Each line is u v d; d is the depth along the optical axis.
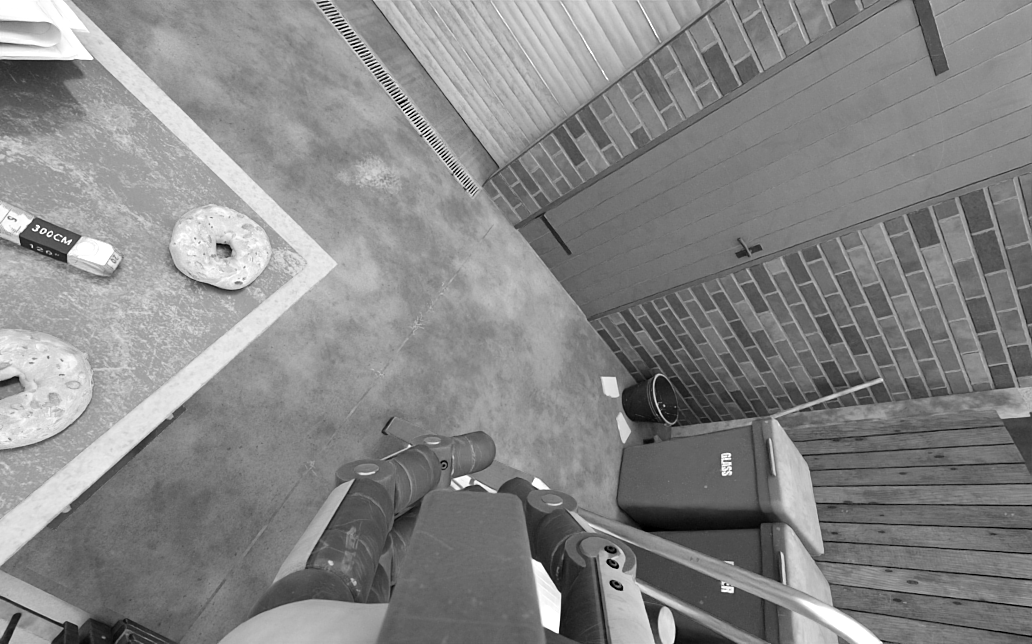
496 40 2.102
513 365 2.112
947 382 2.109
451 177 2.225
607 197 2.148
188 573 1.035
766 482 1.816
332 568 0.080
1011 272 1.704
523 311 2.306
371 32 2.132
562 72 2.072
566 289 2.655
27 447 0.313
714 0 1.676
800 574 1.547
